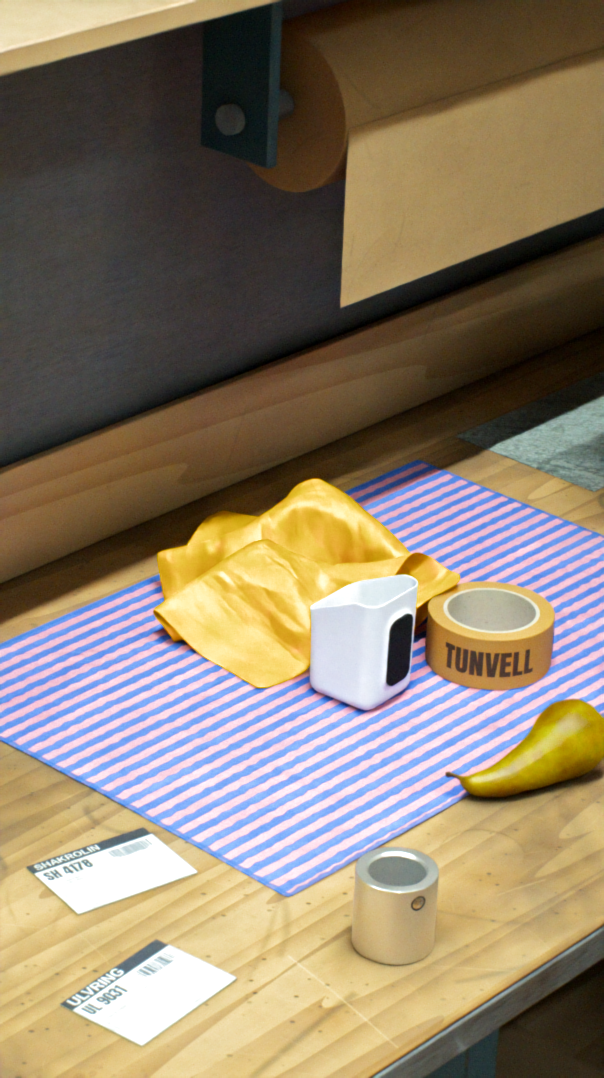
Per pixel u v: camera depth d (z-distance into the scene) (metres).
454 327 2.972
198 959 2.082
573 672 2.481
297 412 2.825
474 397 3.000
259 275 2.744
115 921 2.124
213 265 2.690
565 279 3.093
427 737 2.375
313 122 2.437
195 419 2.713
